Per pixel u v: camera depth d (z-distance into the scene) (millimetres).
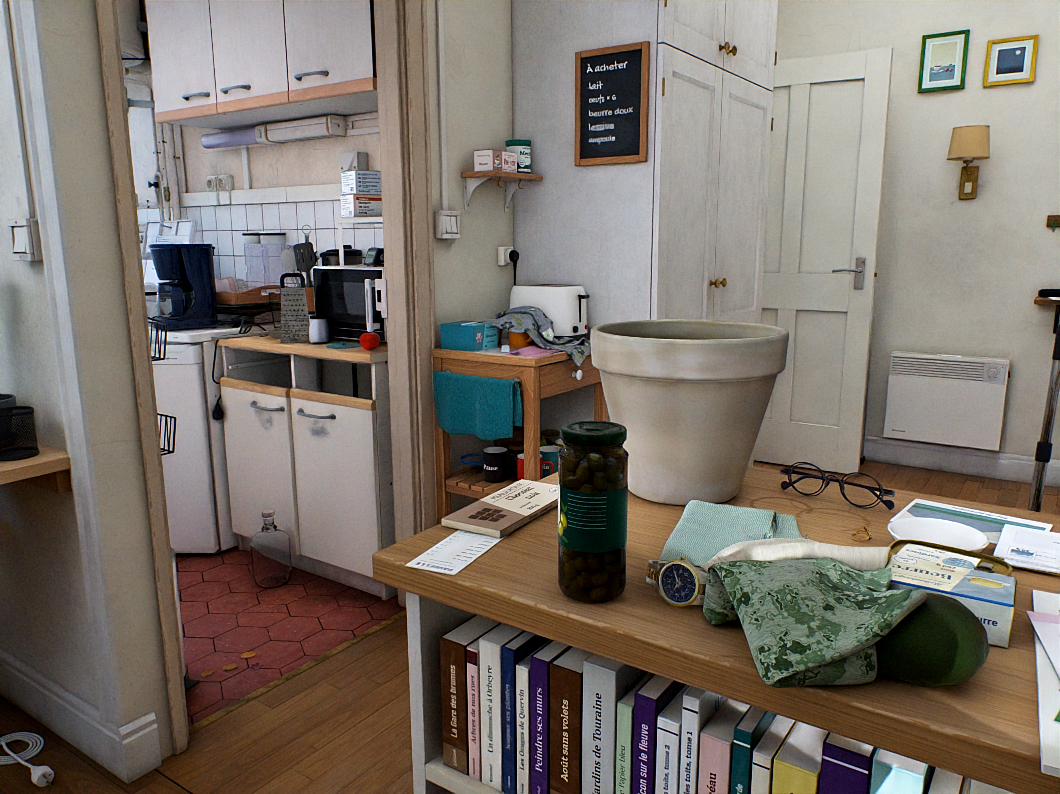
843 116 3750
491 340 2430
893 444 4195
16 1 1478
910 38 3853
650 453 973
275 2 2669
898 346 4112
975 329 3900
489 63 2528
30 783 1762
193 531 2992
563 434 711
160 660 1808
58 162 1516
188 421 2909
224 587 2752
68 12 1502
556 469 2452
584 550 713
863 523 927
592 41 2443
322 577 2829
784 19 4165
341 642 2372
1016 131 3673
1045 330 3736
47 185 1535
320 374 3306
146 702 1790
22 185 1588
